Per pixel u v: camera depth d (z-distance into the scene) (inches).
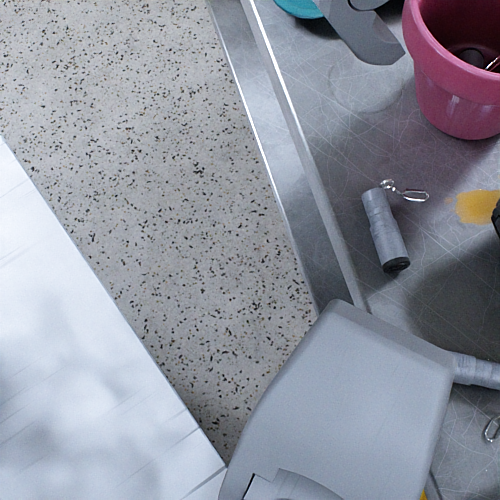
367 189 28.93
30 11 76.58
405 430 14.69
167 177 69.99
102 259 67.47
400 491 14.84
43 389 29.61
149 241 67.92
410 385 14.70
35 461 28.71
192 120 71.91
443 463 25.51
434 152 29.38
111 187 69.80
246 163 70.25
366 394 14.84
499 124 28.13
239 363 64.02
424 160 29.28
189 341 64.77
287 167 45.11
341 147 29.56
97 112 72.48
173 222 68.47
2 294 30.96
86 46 75.01
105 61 74.36
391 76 30.56
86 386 29.61
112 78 73.70
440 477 25.36
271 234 67.83
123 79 73.62
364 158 29.37
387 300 27.45
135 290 66.42
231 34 48.34
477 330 26.99
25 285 31.06
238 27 48.50
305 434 15.18
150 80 73.50
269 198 69.01
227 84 73.12
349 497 15.23
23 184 32.59
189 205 68.99
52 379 29.73
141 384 29.57
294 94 30.41
